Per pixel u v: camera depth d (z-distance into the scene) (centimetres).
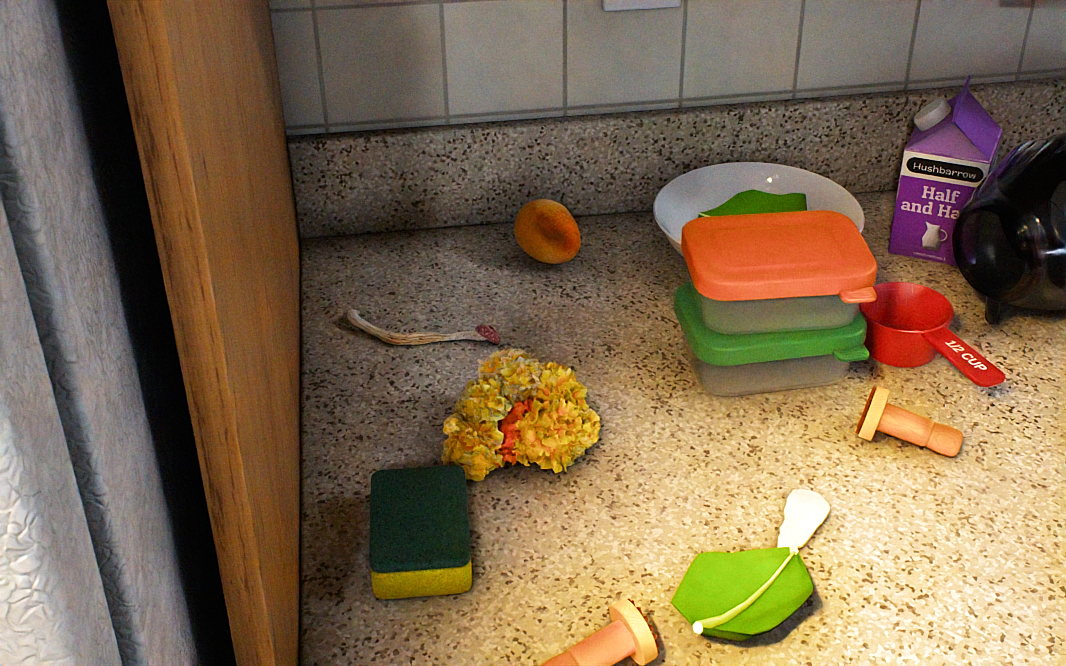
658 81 125.3
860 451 101.3
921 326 113.5
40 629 44.2
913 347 108.2
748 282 100.2
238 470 63.2
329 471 99.8
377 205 126.5
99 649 49.1
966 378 108.7
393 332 113.4
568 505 96.5
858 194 133.8
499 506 96.5
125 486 55.0
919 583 90.1
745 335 104.6
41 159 46.1
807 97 128.6
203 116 60.4
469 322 115.8
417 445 102.2
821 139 129.8
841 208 123.2
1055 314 116.1
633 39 122.7
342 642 86.1
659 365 110.4
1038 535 93.9
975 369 102.9
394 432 103.5
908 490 97.7
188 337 58.8
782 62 126.2
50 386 45.2
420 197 126.8
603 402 106.4
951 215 120.2
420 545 88.6
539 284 120.7
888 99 128.6
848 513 95.7
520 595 89.3
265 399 77.5
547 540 93.6
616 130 126.0
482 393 98.8
